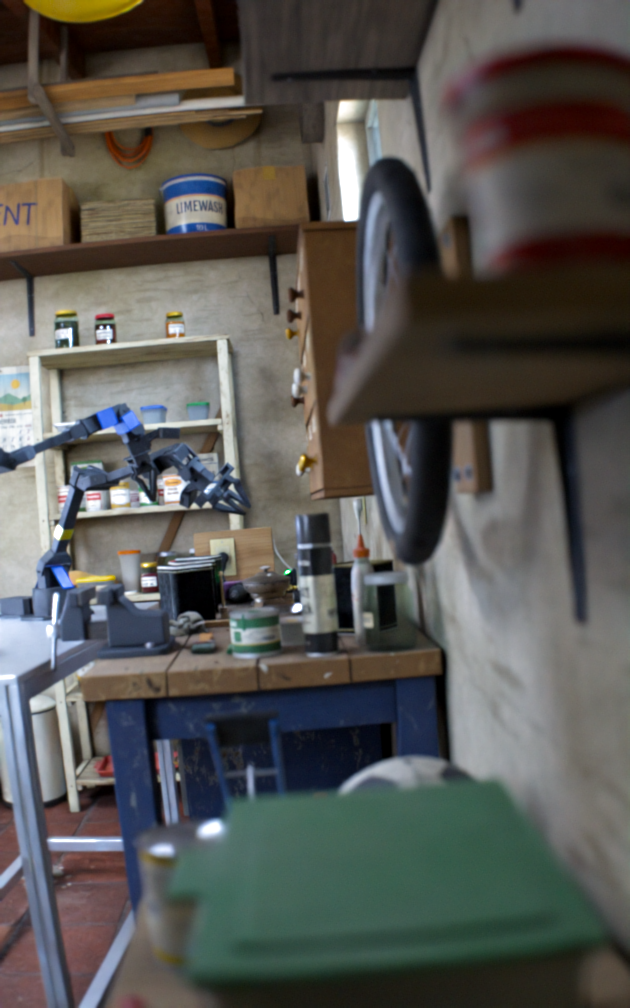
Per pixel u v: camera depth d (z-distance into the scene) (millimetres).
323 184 3192
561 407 749
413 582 1768
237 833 523
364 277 1249
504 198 392
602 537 694
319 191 3419
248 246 3522
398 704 1452
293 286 3688
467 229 1044
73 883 2598
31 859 1468
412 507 940
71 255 3392
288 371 3688
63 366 3569
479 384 572
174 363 3668
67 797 3492
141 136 3656
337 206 2719
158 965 671
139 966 670
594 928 357
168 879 658
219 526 3679
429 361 459
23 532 3643
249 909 407
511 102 380
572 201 375
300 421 3691
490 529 1082
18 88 2709
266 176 3365
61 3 1661
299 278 1672
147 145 3612
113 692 1413
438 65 1101
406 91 1324
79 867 2727
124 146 3654
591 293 349
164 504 3528
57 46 3079
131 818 1432
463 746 1346
